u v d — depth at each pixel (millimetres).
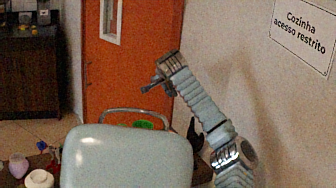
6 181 1100
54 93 3196
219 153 799
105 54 1804
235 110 1074
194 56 1273
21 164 1124
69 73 3373
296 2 716
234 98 1078
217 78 1167
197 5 1196
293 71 758
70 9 2962
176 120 1484
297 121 751
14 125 3181
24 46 2865
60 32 3523
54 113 3343
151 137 452
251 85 964
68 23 3107
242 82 1018
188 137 1210
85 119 3021
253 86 953
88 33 1846
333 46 610
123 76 1764
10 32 2924
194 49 1265
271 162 867
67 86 3574
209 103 832
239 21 1011
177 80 839
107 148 444
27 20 3204
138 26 1577
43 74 3074
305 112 720
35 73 3048
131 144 446
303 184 726
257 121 938
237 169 728
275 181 846
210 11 1134
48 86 3145
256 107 941
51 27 3104
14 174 1096
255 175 953
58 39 3506
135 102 1767
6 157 2735
